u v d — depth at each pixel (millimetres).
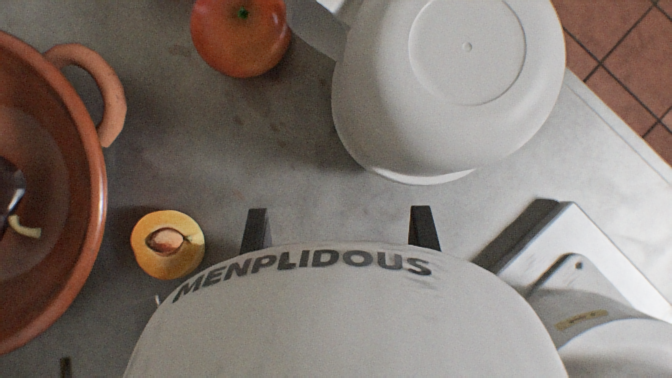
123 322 355
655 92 1211
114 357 356
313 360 61
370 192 350
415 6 187
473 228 349
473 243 349
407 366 60
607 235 347
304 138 350
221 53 304
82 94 353
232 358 64
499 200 349
